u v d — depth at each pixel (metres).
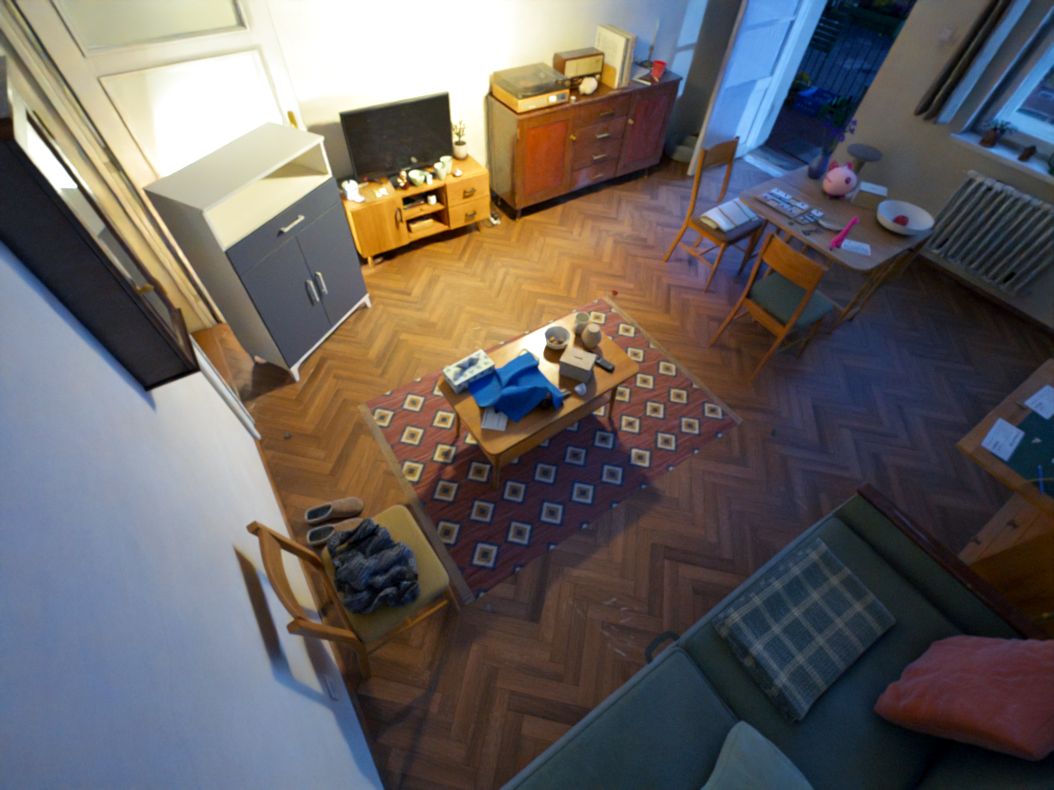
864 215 2.896
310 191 2.446
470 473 2.534
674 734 1.516
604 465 2.602
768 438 2.768
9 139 0.862
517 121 3.294
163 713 0.730
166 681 0.776
